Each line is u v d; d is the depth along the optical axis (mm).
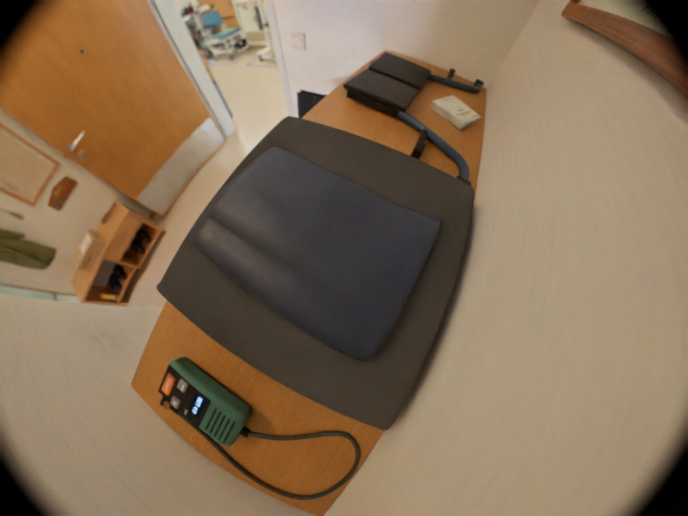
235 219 220
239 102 1986
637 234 50
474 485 74
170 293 218
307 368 200
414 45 486
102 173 805
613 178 71
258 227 217
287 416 230
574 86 110
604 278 68
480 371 145
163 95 927
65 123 441
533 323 115
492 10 263
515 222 191
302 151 285
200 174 1637
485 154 356
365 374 199
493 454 81
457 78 496
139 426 170
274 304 204
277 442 216
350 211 242
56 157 512
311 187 251
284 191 245
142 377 228
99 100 560
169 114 1061
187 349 251
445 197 267
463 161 340
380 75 407
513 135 250
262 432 220
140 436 157
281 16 518
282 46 665
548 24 146
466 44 399
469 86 450
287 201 239
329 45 605
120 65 545
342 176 264
